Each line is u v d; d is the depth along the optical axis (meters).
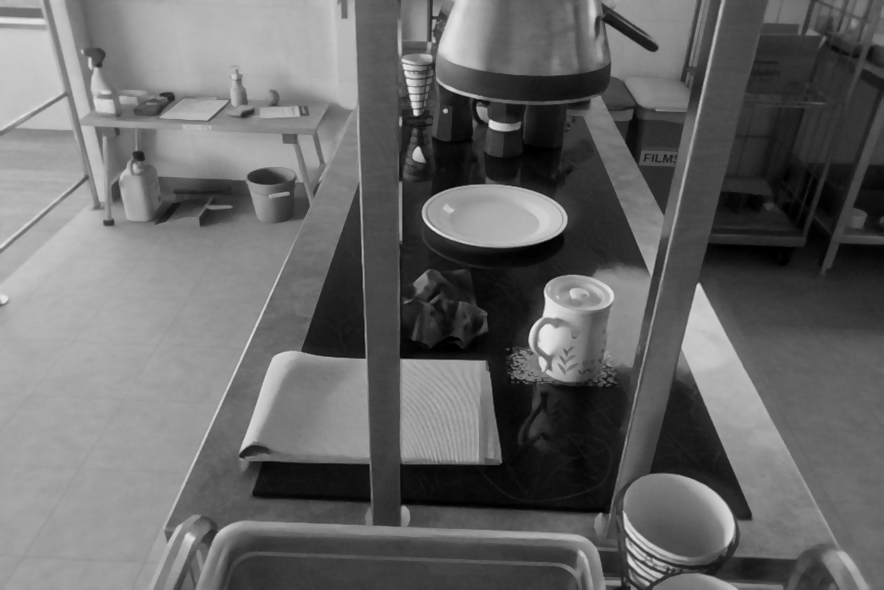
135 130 3.401
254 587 0.635
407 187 1.490
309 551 0.622
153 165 3.569
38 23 4.019
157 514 1.890
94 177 3.451
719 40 0.475
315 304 1.107
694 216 0.543
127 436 2.134
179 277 2.925
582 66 0.663
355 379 0.939
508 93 0.661
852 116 3.327
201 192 3.510
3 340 2.524
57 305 2.723
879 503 1.995
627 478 0.691
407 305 0.999
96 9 3.184
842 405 2.353
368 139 0.519
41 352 2.471
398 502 0.719
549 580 0.629
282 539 0.615
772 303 2.886
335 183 1.509
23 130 4.341
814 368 2.521
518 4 0.639
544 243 1.292
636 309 1.112
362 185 0.539
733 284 3.006
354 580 0.633
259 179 3.419
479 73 0.663
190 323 2.647
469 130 1.735
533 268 1.213
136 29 3.224
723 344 1.047
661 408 0.643
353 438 0.843
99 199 3.512
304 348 1.000
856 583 0.590
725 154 0.517
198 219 3.294
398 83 0.500
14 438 2.114
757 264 3.162
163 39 3.243
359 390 0.920
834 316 2.816
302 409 0.884
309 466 0.810
